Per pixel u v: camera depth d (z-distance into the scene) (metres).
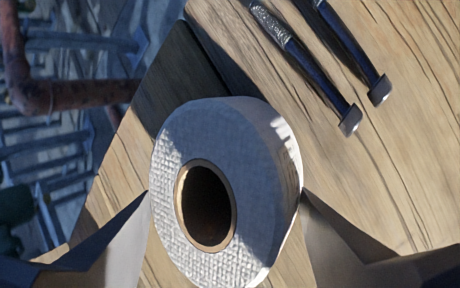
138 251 0.107
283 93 0.137
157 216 0.123
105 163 0.220
